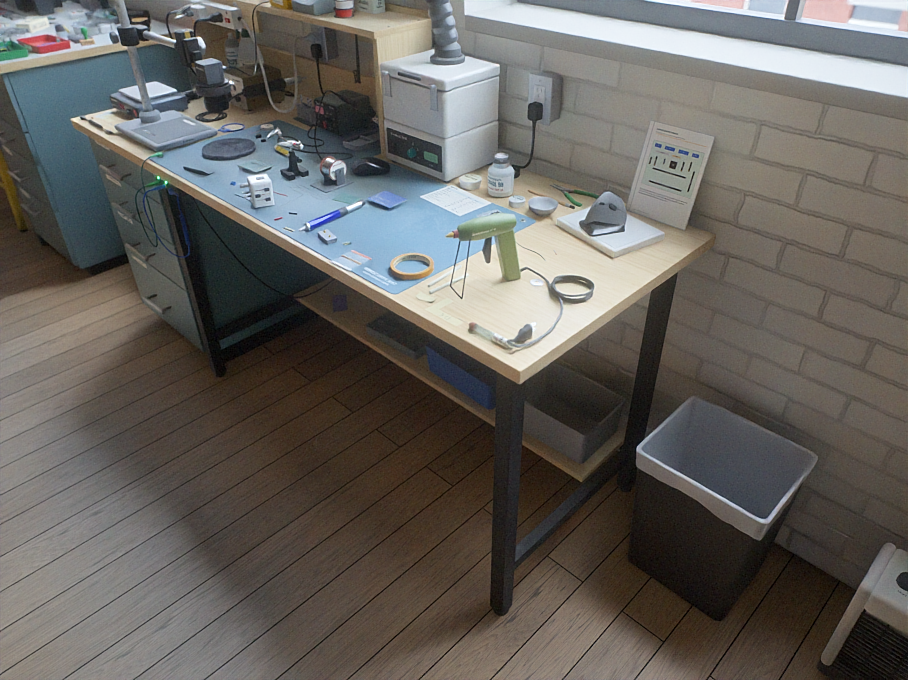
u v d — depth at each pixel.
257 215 1.643
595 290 1.357
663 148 1.554
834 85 1.270
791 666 1.560
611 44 1.549
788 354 1.571
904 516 1.540
